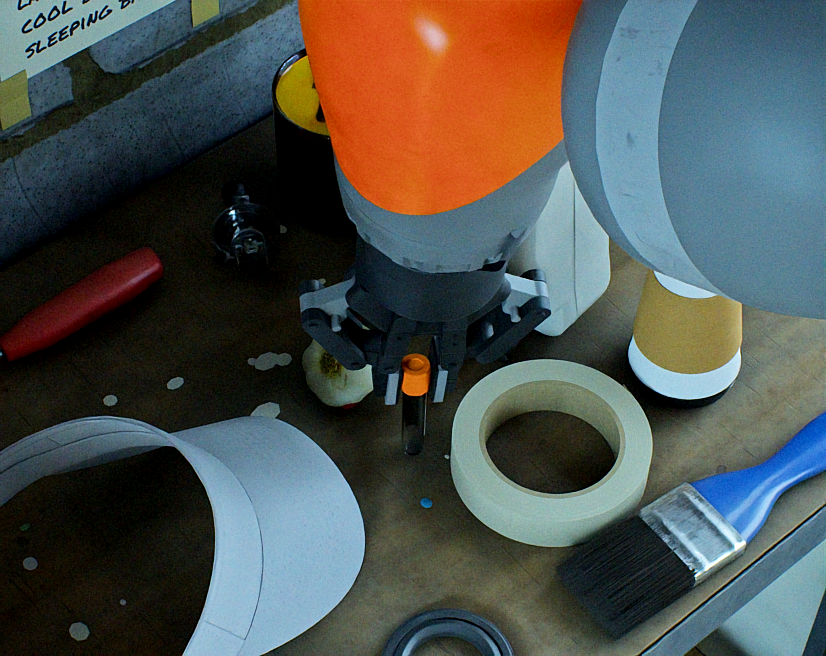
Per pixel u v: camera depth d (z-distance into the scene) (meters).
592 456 1.124
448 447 1.126
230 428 1.086
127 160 1.237
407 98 0.768
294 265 1.212
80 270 1.206
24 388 1.147
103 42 1.155
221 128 1.283
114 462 1.115
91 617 1.050
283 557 1.026
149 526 1.088
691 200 0.623
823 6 0.597
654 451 1.127
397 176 0.825
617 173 0.651
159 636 1.044
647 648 1.047
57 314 1.152
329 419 1.137
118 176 1.241
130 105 1.206
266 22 1.247
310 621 1.040
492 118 0.778
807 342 1.181
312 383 1.132
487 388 1.122
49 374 1.154
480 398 1.118
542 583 1.069
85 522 1.088
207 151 1.287
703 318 1.089
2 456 1.028
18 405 1.139
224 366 1.160
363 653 1.039
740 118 0.600
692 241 0.635
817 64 0.591
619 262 1.218
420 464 1.118
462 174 0.811
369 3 0.758
